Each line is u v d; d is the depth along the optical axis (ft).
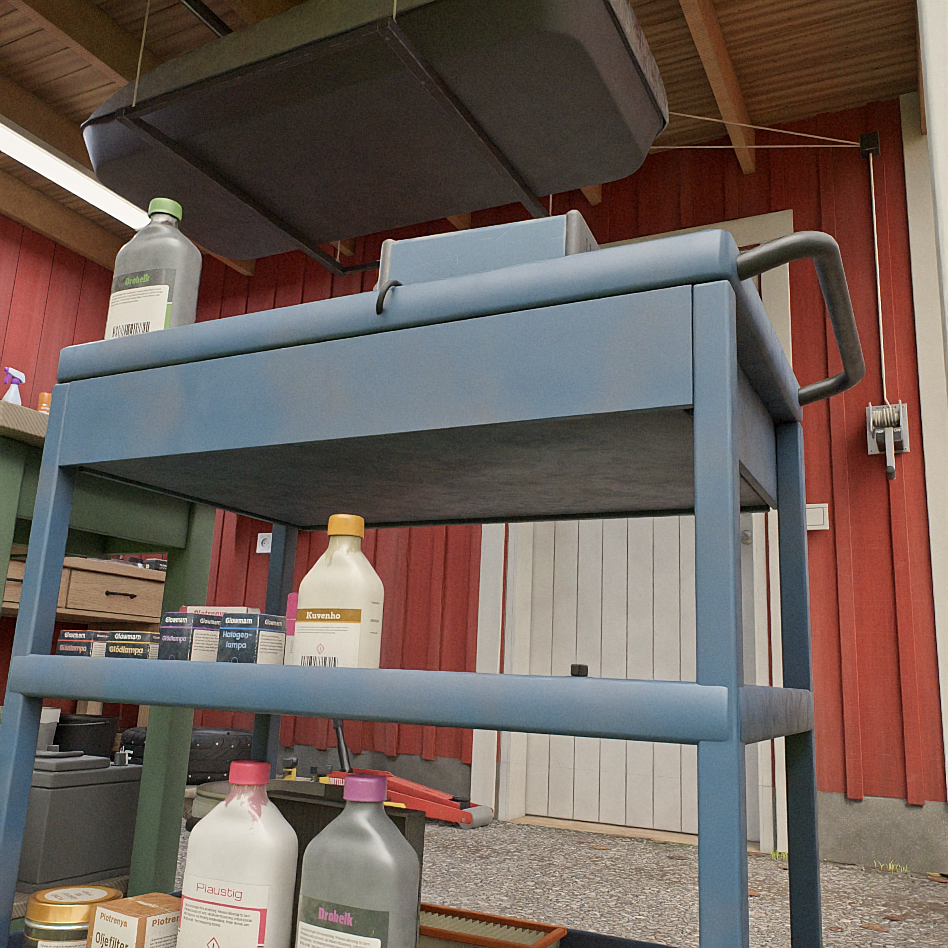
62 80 10.589
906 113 10.100
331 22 7.239
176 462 3.286
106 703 13.710
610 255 2.501
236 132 7.869
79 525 4.150
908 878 8.199
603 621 10.976
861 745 8.976
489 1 6.618
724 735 2.091
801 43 9.442
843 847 8.859
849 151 10.354
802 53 9.589
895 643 9.038
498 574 11.147
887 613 9.130
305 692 2.642
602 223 11.568
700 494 2.243
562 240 2.713
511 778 10.609
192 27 9.622
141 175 8.630
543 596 11.402
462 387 2.635
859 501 9.482
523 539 11.350
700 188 11.102
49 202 13.226
